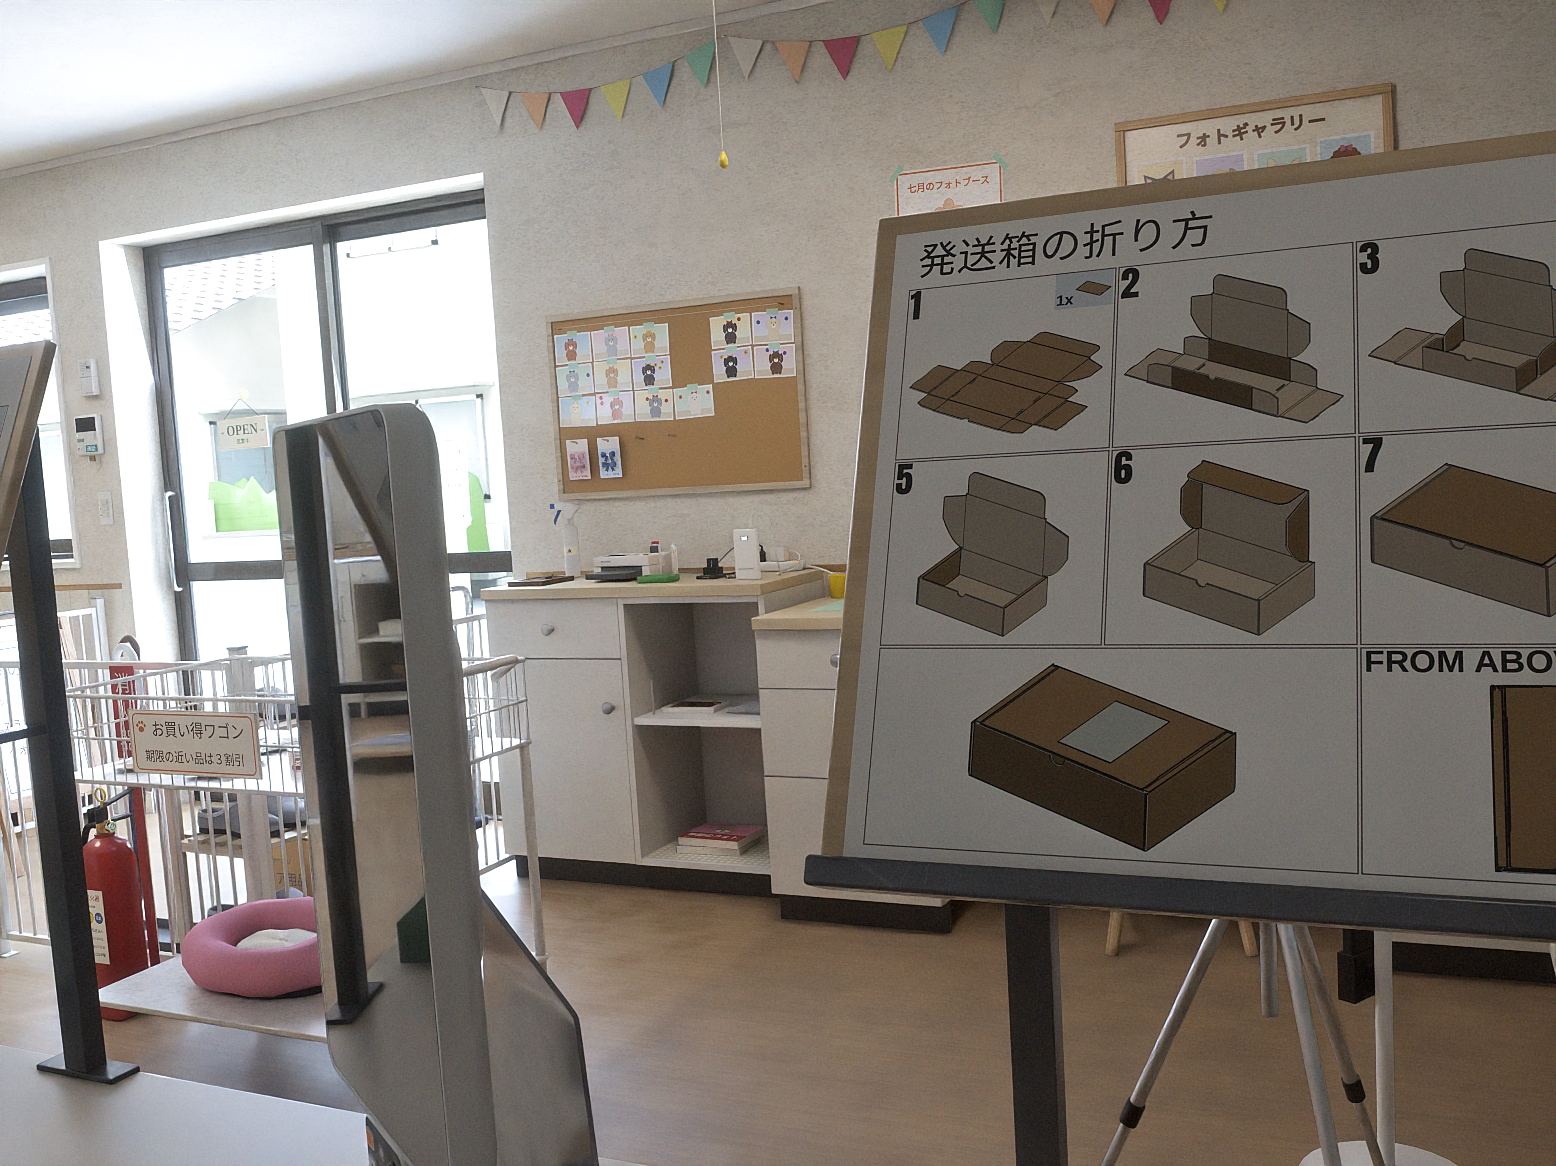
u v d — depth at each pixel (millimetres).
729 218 3997
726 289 4024
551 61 4187
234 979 2647
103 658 5164
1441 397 484
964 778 516
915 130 3746
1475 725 451
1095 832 491
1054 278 558
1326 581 483
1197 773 483
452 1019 517
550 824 3980
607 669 3848
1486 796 444
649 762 3917
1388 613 471
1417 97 3240
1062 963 3156
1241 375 516
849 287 3868
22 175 5172
